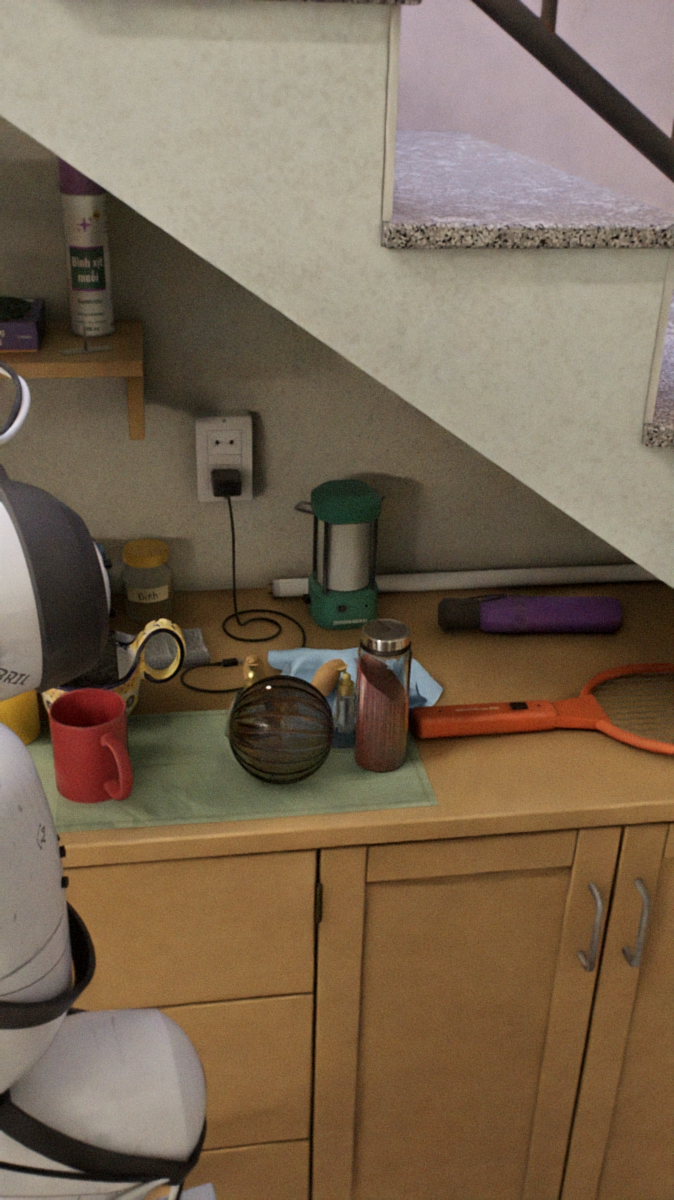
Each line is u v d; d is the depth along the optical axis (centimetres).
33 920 55.1
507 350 103.0
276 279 97.1
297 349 157.6
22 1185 64.2
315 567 164.7
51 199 144.3
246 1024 134.3
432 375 103.0
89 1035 68.7
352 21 89.2
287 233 95.6
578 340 103.6
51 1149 64.1
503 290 100.5
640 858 131.9
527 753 135.8
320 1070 139.6
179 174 92.3
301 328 156.4
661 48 176.0
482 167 132.4
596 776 132.0
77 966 63.6
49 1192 64.9
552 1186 156.4
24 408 69.1
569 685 149.9
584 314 102.6
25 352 136.4
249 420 157.2
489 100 175.7
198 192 93.1
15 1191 64.1
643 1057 148.2
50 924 56.7
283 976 131.7
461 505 172.0
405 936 132.5
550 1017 141.7
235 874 124.0
